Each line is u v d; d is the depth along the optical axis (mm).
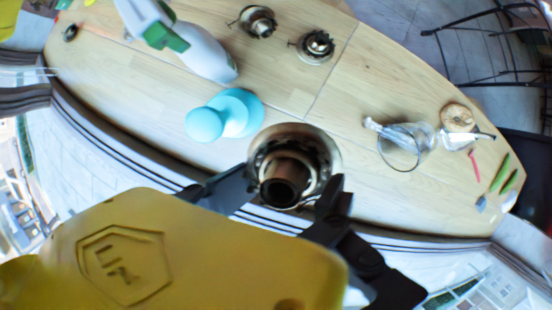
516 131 870
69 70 282
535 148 636
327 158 116
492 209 536
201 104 351
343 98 383
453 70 1322
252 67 354
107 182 1102
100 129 280
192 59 205
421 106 408
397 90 395
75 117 262
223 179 109
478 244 495
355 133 396
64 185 1008
